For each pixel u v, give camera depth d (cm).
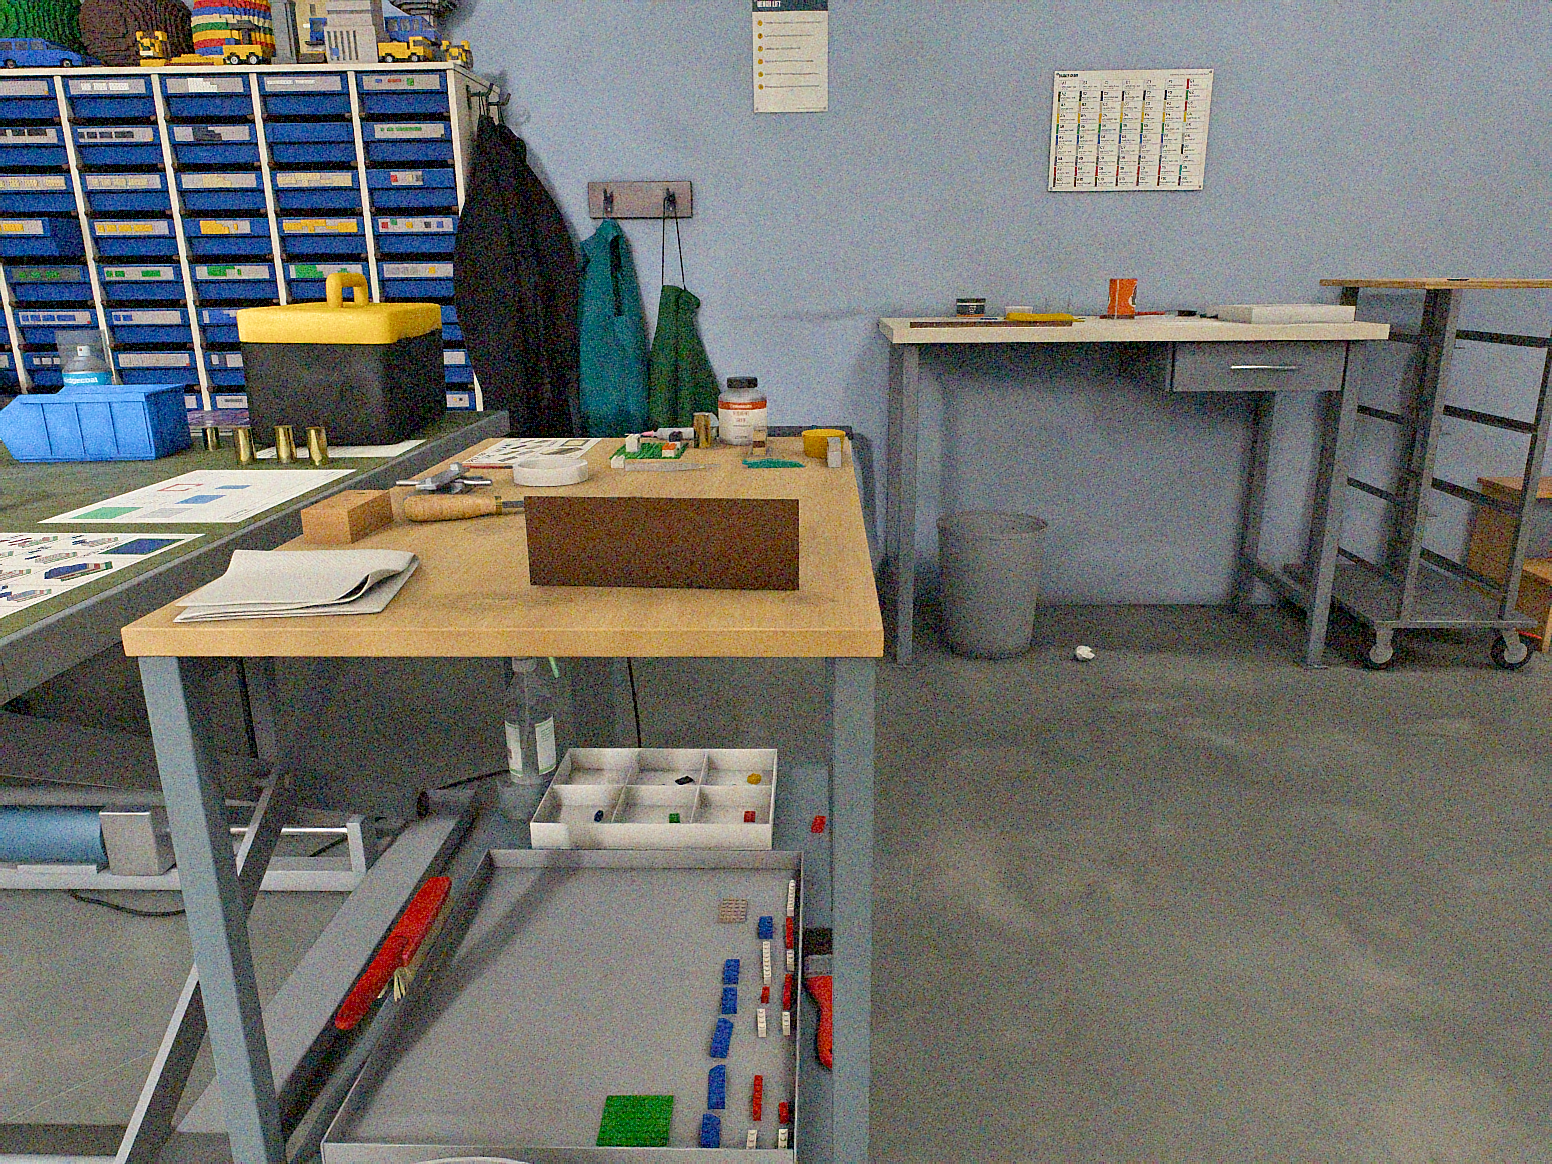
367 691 278.5
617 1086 104.1
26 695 278.1
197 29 283.5
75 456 146.1
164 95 271.1
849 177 310.1
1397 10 294.1
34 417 144.5
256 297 286.6
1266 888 186.8
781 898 134.9
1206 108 301.7
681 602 82.0
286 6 266.4
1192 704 265.2
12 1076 145.8
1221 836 203.9
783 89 303.7
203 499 120.9
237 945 86.5
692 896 135.5
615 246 315.4
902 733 250.3
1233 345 265.9
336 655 77.4
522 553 96.7
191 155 276.9
